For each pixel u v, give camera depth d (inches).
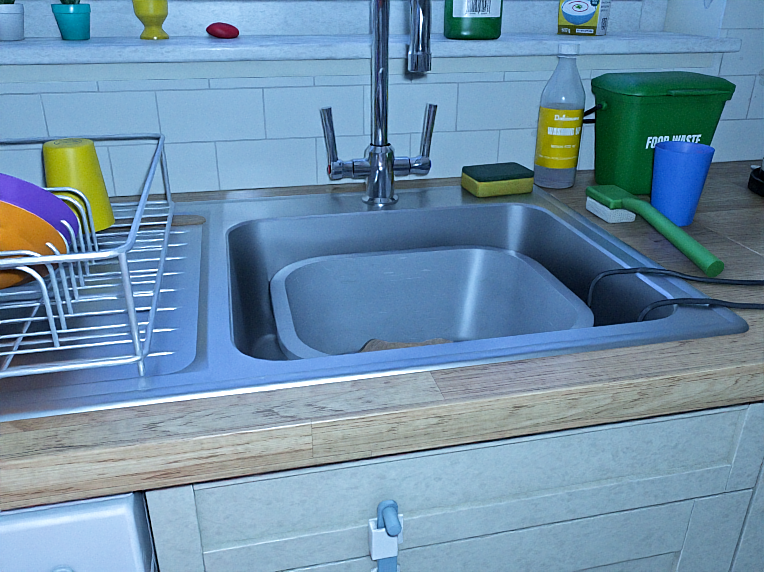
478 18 39.27
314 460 19.72
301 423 19.12
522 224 38.20
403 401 20.14
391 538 23.00
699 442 25.95
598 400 21.31
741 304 25.83
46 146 29.59
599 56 42.31
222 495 21.81
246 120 38.74
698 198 34.20
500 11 39.60
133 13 40.47
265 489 22.11
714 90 36.49
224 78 37.54
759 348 23.21
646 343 23.41
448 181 42.29
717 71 44.31
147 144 38.05
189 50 35.71
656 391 21.72
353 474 22.70
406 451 20.39
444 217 37.39
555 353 22.69
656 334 23.75
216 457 18.90
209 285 27.45
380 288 35.41
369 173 36.94
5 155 36.60
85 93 36.24
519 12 45.71
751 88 45.42
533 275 33.37
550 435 23.61
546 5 45.93
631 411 21.84
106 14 40.16
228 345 22.96
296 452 19.46
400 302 35.87
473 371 21.71
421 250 35.71
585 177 43.38
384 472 22.97
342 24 43.43
